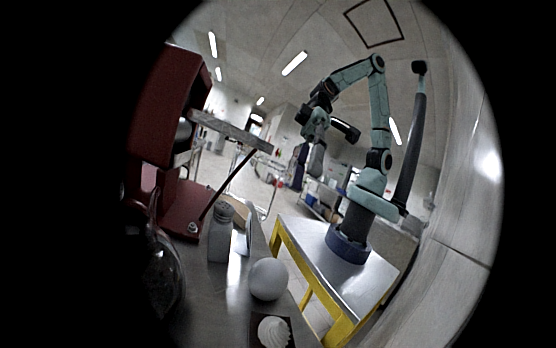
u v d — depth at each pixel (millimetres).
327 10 973
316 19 1172
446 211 293
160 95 88
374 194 351
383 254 1306
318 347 124
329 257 327
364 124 3778
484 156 61
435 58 753
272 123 5591
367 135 4376
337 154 6989
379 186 355
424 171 3508
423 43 714
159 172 123
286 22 1323
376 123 353
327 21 1163
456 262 85
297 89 3577
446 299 66
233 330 98
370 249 368
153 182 175
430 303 103
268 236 1817
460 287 50
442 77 888
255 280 150
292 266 1467
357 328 410
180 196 229
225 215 175
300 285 1226
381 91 317
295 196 5212
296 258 322
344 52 1648
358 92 2532
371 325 926
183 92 118
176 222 162
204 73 157
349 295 212
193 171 2172
